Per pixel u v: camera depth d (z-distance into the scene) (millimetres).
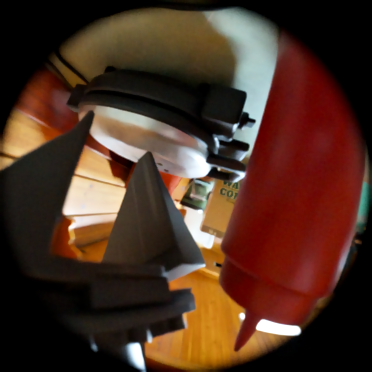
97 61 212
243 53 137
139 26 139
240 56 141
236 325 2409
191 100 174
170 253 74
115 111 174
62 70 257
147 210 92
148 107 167
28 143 294
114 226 106
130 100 169
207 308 2695
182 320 60
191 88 184
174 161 210
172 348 1630
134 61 194
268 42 116
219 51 144
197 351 1677
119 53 186
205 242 3080
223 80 180
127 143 200
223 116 163
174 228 80
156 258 78
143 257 82
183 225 89
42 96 271
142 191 101
